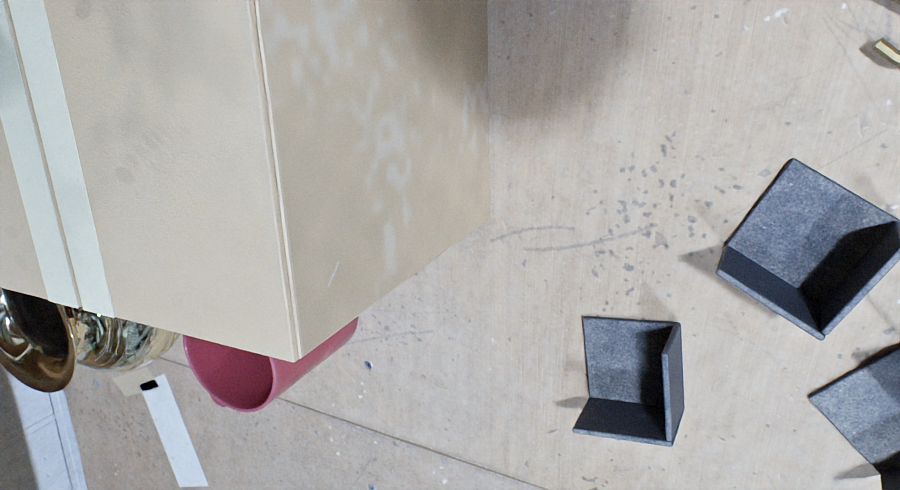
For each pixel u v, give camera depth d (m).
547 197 0.426
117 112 0.280
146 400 0.694
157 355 0.550
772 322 0.390
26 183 0.323
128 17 0.260
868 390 0.376
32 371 0.521
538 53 0.399
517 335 0.470
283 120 0.257
